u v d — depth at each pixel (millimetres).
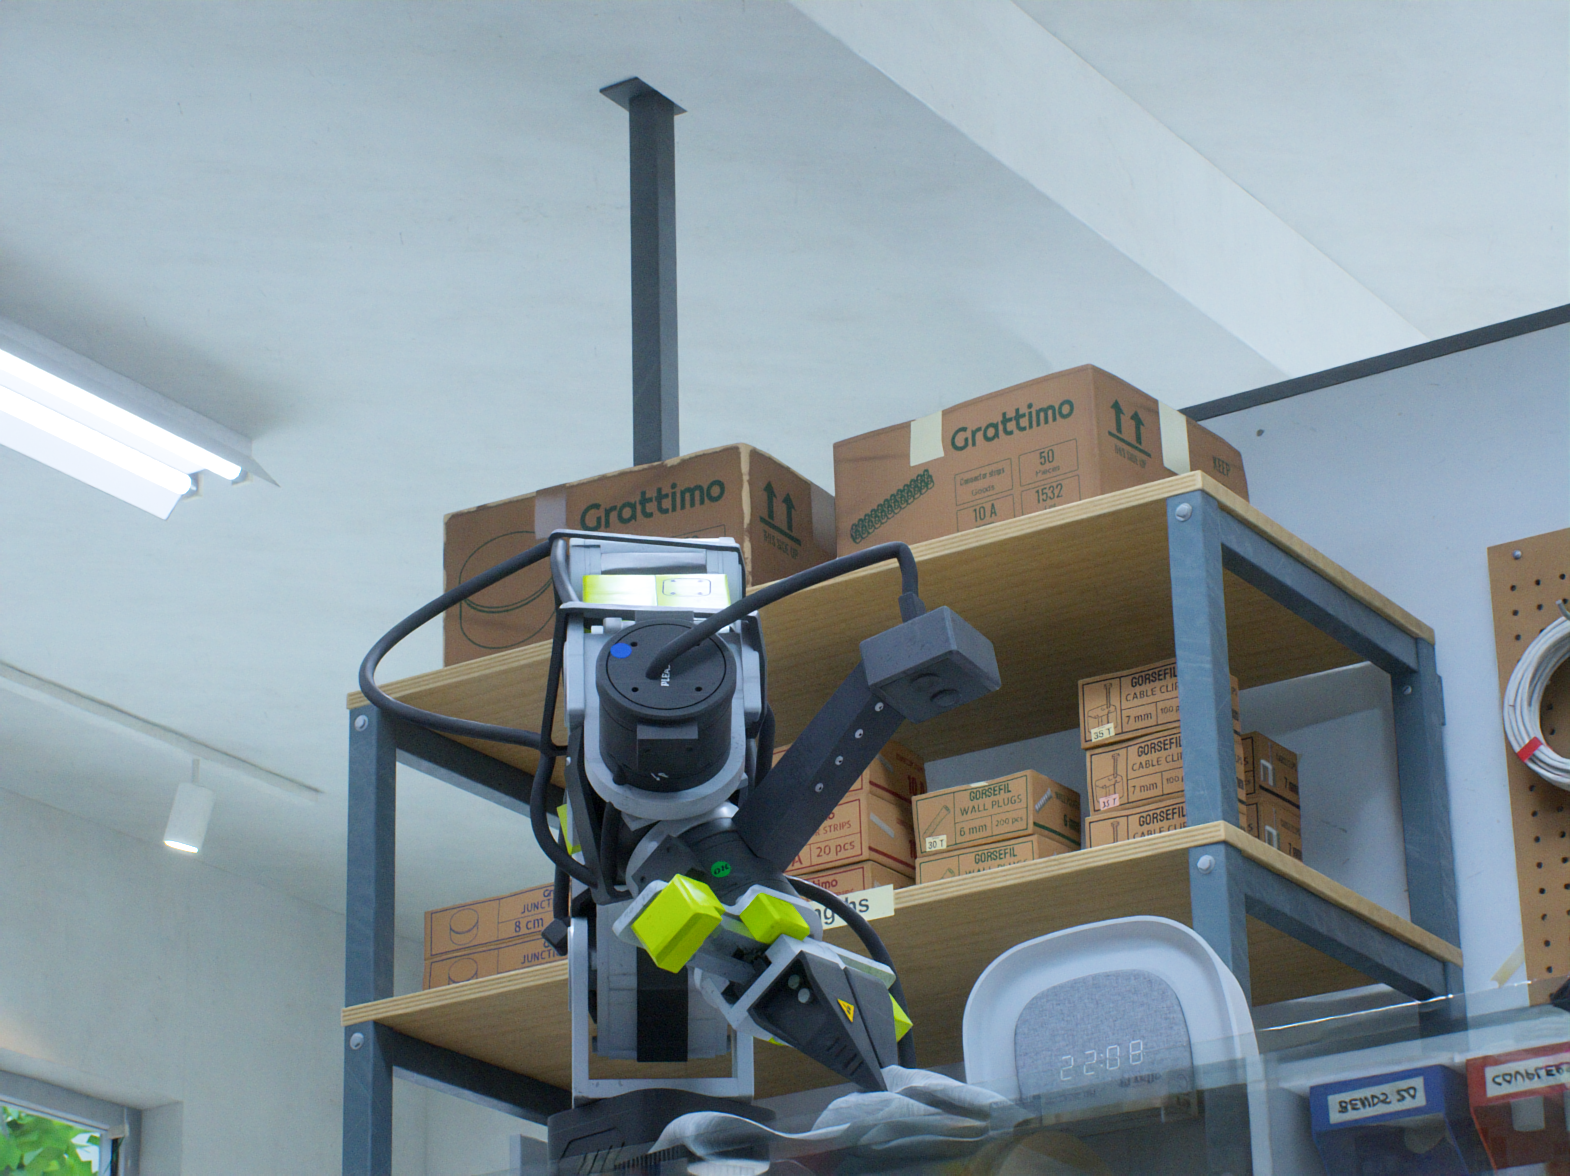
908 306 5434
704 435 5809
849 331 5501
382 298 5374
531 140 4978
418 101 4881
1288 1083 1468
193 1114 7377
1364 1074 1455
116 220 5150
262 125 4928
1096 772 3720
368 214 5150
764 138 4514
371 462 5870
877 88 4415
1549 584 3949
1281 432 4193
